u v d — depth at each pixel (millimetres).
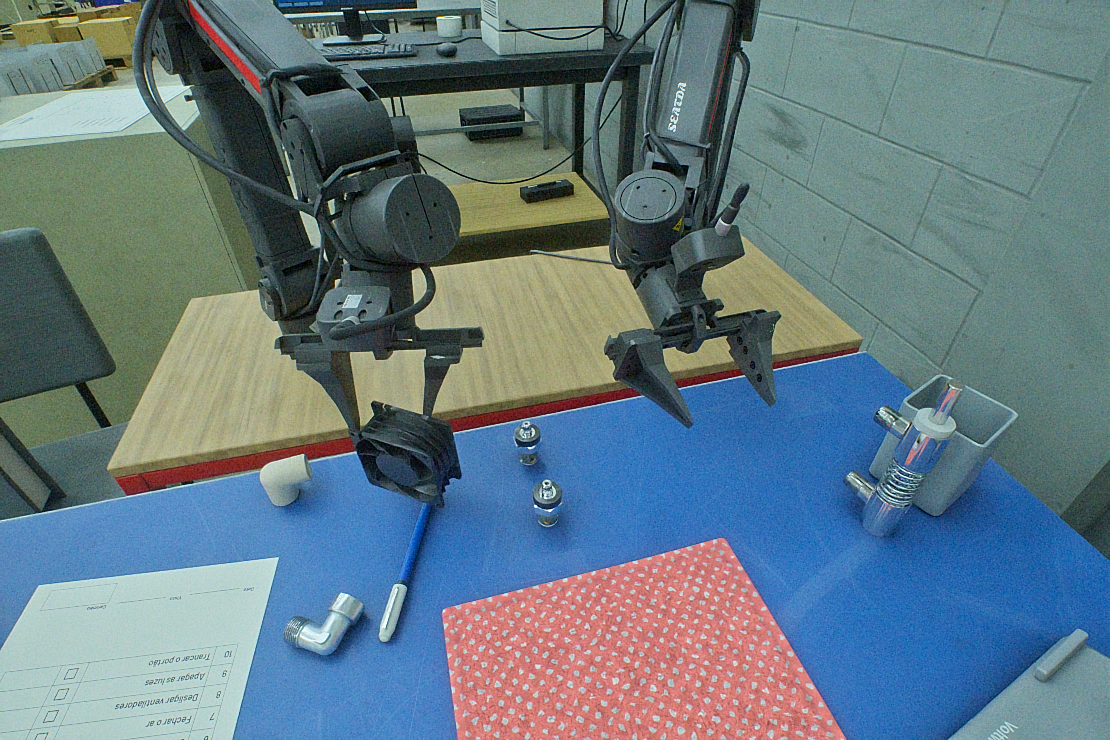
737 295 838
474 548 509
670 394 467
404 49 1914
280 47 424
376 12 3060
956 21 1072
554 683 412
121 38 6389
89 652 433
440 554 504
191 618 456
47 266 871
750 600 462
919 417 442
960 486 501
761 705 398
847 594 469
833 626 447
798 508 540
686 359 715
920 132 1198
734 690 407
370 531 524
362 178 392
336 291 400
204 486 567
